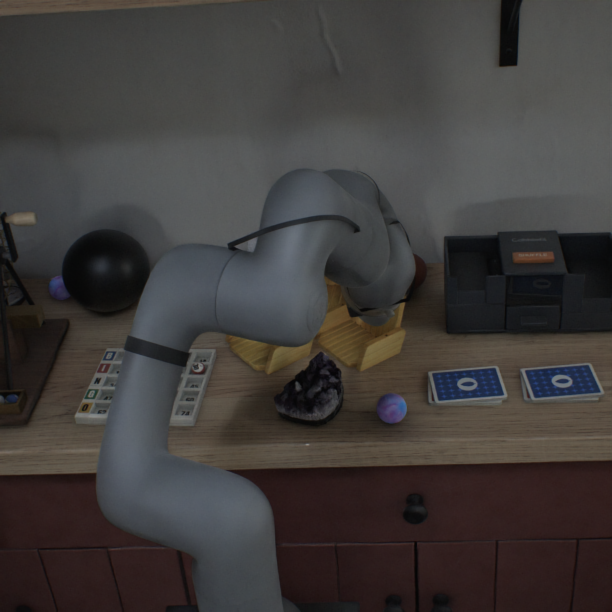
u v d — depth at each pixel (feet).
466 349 4.316
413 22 4.333
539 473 3.998
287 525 4.220
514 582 4.352
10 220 4.028
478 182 4.739
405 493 4.090
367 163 4.710
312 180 2.975
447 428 3.899
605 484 4.016
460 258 4.501
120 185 4.830
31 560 4.408
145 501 2.926
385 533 4.221
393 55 4.417
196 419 4.056
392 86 4.496
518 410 3.958
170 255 3.080
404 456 3.892
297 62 4.454
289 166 4.736
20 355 4.371
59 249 5.044
